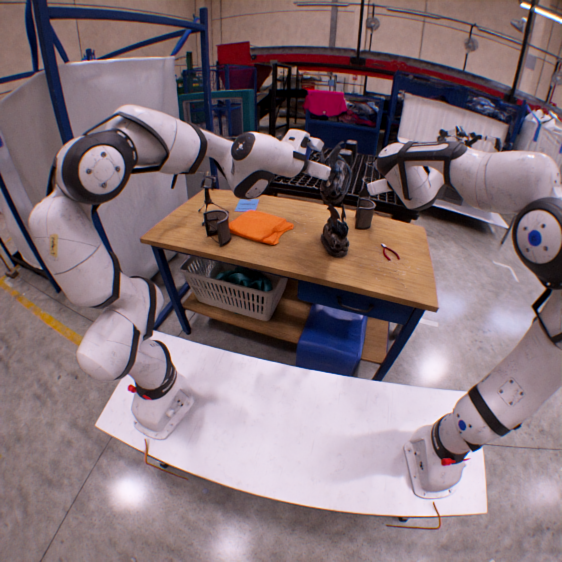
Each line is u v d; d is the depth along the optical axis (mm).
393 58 3475
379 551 752
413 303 853
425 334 1673
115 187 305
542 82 4926
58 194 293
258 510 910
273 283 1652
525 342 308
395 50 6426
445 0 4580
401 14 5456
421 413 685
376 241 1113
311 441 637
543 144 2605
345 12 5966
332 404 719
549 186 246
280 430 659
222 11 6736
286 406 713
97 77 797
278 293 1417
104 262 382
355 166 1874
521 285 2109
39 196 1124
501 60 5171
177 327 1664
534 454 960
